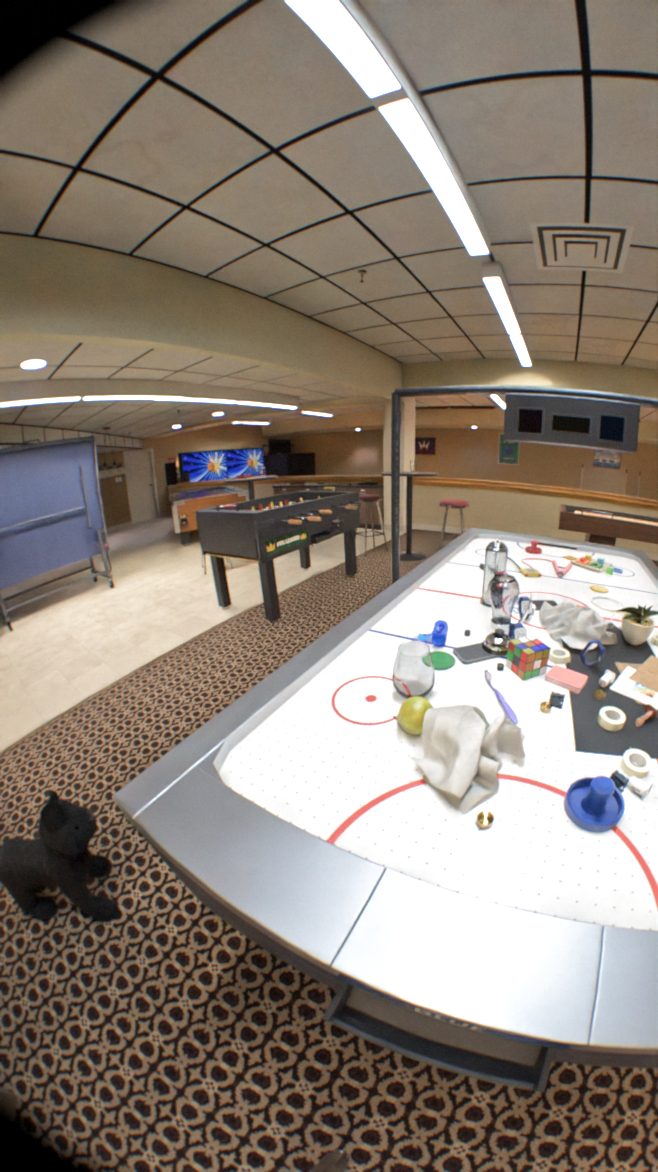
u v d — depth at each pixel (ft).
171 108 1.136
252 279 6.058
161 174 2.137
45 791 3.186
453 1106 1.053
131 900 2.344
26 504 7.402
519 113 1.829
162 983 1.663
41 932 1.519
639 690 2.410
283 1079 1.160
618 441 2.878
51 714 4.656
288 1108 0.923
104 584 11.437
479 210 4.028
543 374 13.206
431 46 0.969
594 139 1.990
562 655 2.832
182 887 2.691
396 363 14.718
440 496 19.220
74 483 8.941
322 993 1.973
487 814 1.501
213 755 1.681
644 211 3.124
